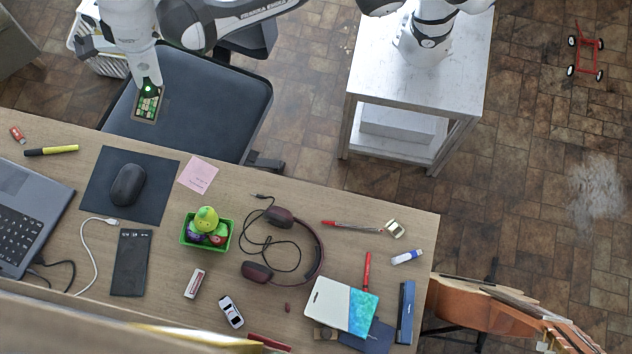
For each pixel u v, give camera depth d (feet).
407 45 4.893
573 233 6.483
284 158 6.746
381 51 5.058
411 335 3.619
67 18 7.374
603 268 6.349
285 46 7.284
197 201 4.040
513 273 6.312
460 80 4.968
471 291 4.426
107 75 7.058
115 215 3.985
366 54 5.045
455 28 5.153
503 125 6.942
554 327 3.136
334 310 3.684
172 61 5.306
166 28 2.479
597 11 7.539
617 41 7.382
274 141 6.821
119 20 2.643
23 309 1.053
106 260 3.884
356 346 3.672
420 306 3.809
